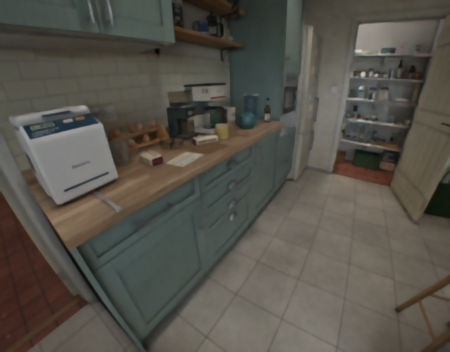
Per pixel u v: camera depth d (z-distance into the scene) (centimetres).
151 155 88.8
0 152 65.0
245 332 99.6
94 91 91.1
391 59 233.8
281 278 130.9
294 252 151.8
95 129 62.8
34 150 49.0
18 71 64.1
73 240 46.6
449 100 139.1
